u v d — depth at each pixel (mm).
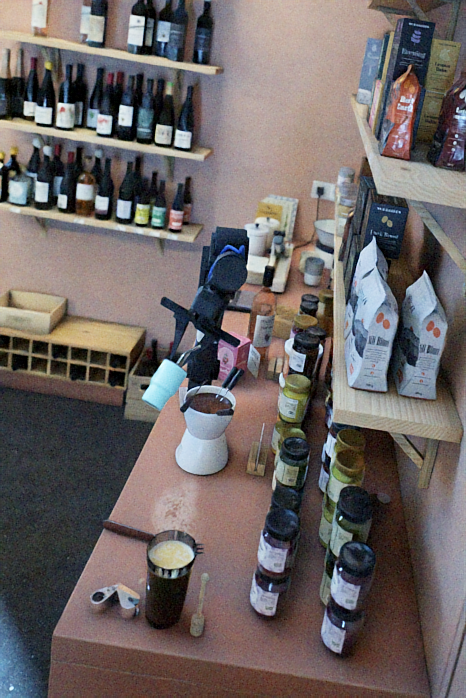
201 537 1187
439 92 1399
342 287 1562
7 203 2927
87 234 3147
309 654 995
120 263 3177
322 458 1445
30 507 2388
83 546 2255
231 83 2949
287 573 1033
